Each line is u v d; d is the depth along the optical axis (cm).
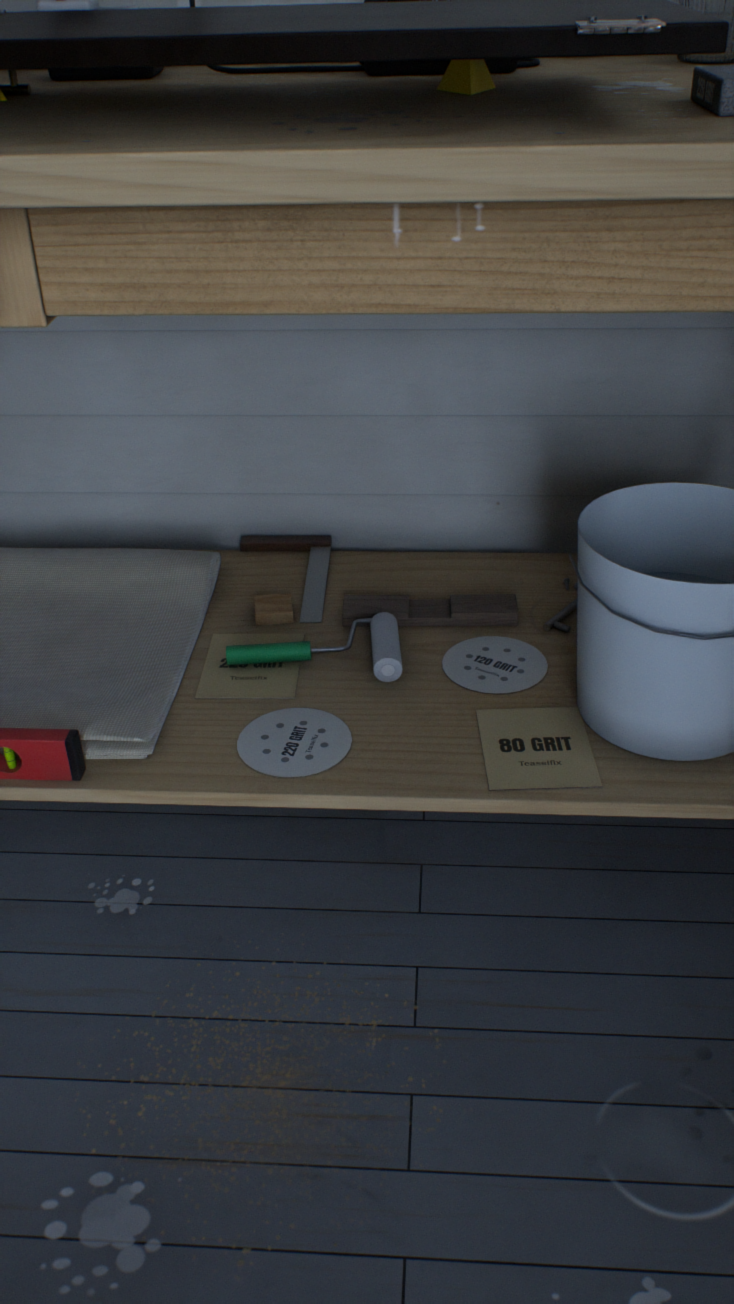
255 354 149.0
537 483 155.8
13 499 163.1
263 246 86.3
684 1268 101.0
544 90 103.3
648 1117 113.8
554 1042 121.6
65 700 127.0
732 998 126.0
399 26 81.1
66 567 152.1
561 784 115.9
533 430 151.9
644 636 111.3
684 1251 102.3
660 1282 100.0
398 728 125.0
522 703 128.4
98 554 153.7
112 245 87.1
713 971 129.3
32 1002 128.1
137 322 147.6
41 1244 104.4
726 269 84.8
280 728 125.3
